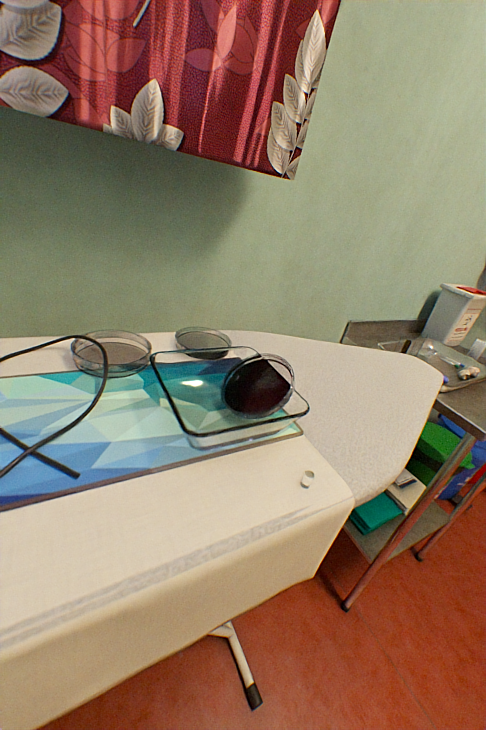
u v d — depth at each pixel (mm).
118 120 360
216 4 341
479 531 1414
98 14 306
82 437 307
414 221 820
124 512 255
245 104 405
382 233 789
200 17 343
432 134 703
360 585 955
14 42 294
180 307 635
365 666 912
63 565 214
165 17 331
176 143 390
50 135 416
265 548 270
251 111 411
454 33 604
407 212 791
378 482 345
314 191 640
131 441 315
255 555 267
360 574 1138
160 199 516
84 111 338
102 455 294
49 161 429
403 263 887
